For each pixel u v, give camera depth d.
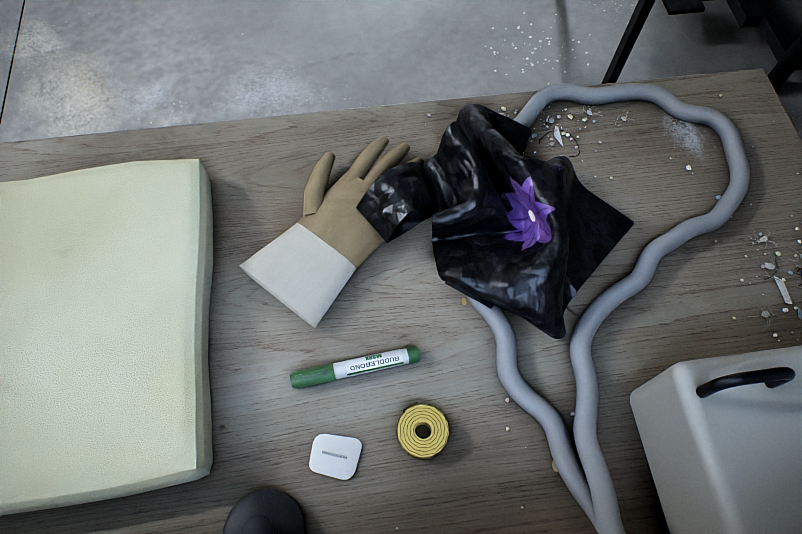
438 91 1.902
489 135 0.658
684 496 0.498
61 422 0.544
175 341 0.578
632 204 0.711
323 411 0.597
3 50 1.950
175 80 1.905
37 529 0.545
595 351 0.629
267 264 0.641
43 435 0.539
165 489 0.562
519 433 0.590
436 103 0.775
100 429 0.539
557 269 0.595
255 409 0.597
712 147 0.751
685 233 0.670
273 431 0.587
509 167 0.635
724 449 0.460
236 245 0.678
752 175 0.733
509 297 0.600
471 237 0.658
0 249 0.620
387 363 0.604
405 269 0.668
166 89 1.888
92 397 0.553
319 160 0.702
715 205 0.699
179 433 0.536
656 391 0.526
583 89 0.761
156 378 0.559
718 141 0.755
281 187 0.714
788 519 0.439
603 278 0.667
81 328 0.584
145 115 1.841
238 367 0.615
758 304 0.656
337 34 2.006
